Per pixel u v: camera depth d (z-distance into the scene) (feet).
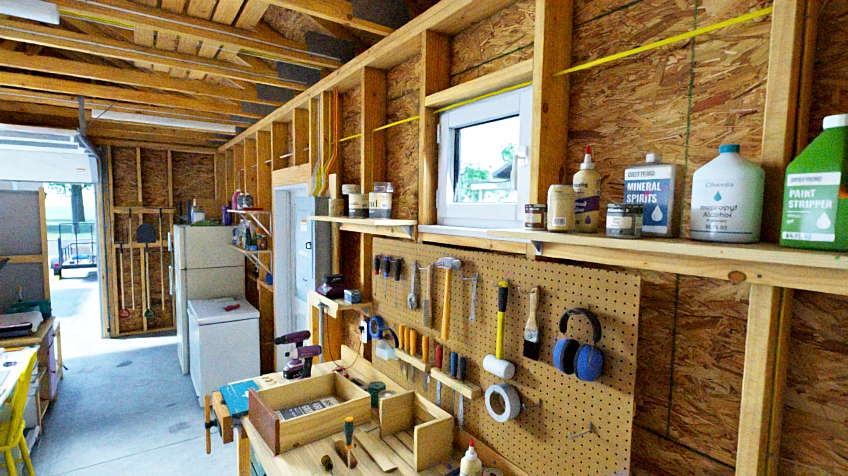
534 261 4.267
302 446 5.425
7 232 12.242
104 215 17.917
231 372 12.553
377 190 6.284
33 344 10.554
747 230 2.584
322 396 6.764
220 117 14.254
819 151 2.214
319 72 10.042
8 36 6.990
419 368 5.808
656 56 3.727
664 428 3.777
